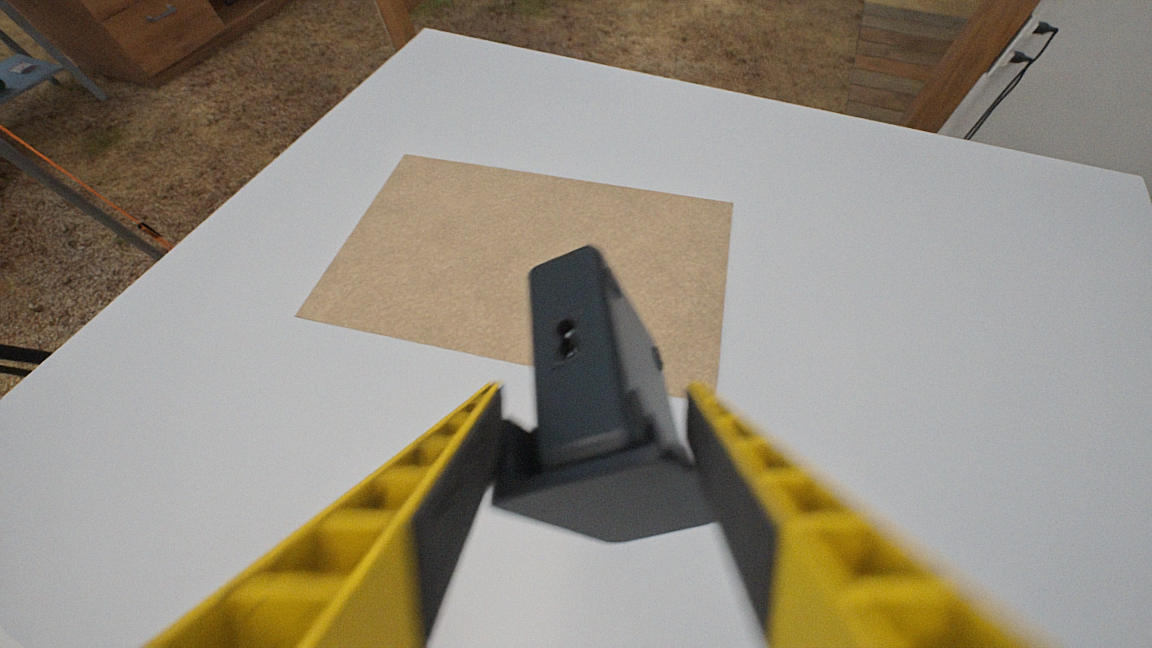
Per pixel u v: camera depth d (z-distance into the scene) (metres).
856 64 2.128
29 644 0.375
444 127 0.732
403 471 0.080
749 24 2.341
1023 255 0.571
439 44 0.870
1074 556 0.394
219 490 0.437
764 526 0.071
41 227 1.661
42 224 1.669
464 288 0.556
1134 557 0.393
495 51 0.853
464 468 0.092
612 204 0.628
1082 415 0.460
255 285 0.569
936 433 0.453
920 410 0.466
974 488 0.425
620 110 0.747
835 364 0.496
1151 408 0.463
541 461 0.126
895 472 0.434
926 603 0.052
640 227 0.605
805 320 0.526
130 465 0.452
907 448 0.446
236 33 2.363
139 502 0.433
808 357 0.501
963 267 0.563
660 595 0.384
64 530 0.421
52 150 1.899
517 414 0.472
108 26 1.866
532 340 0.152
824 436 0.454
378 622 0.058
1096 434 0.450
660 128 0.720
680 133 0.713
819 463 0.440
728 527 0.090
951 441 0.449
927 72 2.082
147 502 0.432
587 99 0.766
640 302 0.540
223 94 2.094
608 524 0.158
